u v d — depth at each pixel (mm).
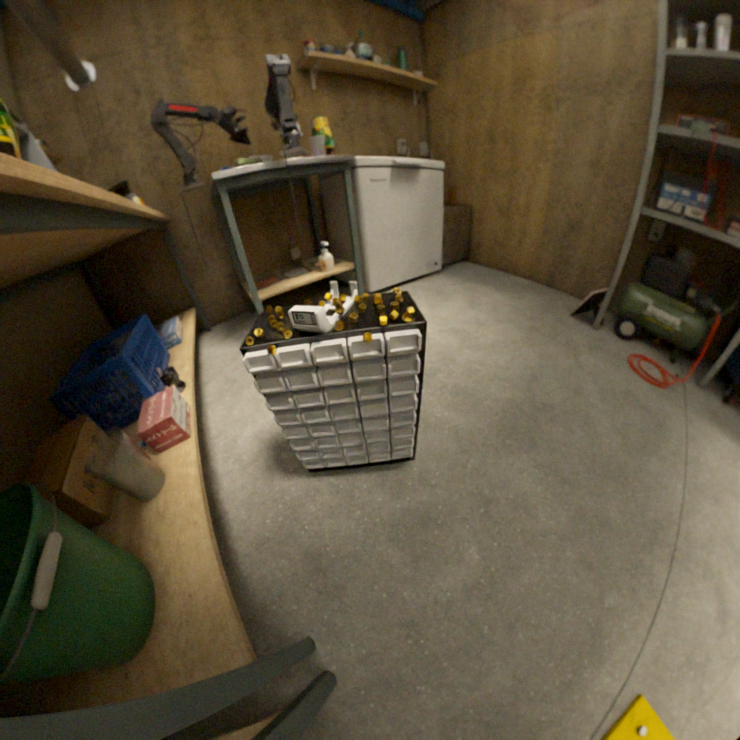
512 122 1041
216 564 291
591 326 1055
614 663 152
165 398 504
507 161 1248
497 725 143
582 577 313
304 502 566
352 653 291
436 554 437
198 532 332
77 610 98
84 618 101
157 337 773
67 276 655
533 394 756
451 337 1079
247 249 1382
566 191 1053
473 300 1370
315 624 338
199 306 1326
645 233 777
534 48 601
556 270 1388
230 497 577
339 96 1089
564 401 707
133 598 186
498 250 1716
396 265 1487
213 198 1072
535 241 1419
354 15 718
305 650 262
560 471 525
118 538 296
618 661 151
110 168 649
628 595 241
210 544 317
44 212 130
